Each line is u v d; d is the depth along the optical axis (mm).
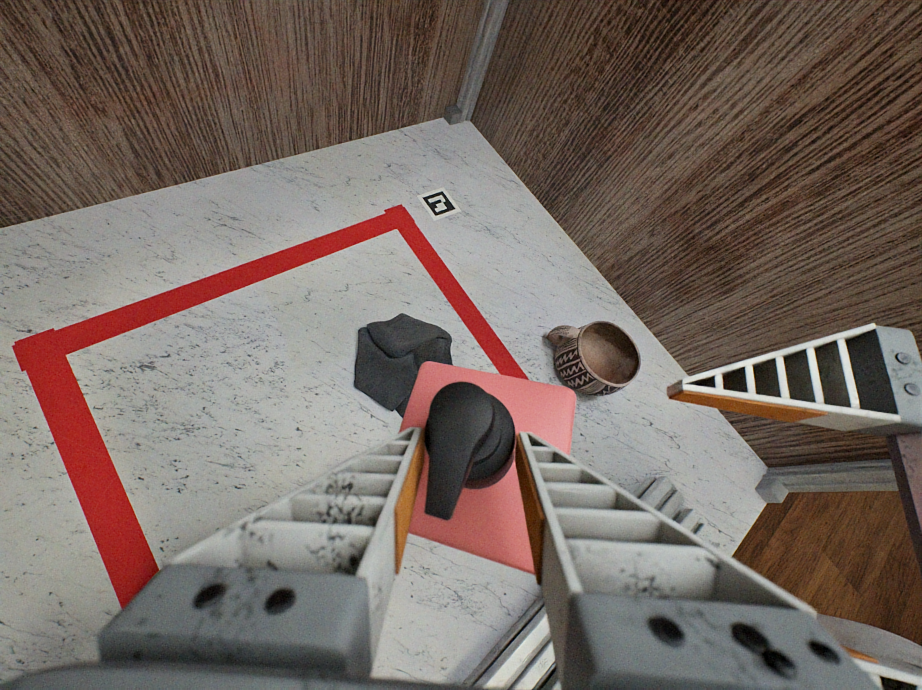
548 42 631
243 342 530
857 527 1543
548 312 685
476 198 760
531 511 96
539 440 124
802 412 139
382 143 759
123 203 572
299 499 89
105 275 522
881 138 397
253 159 649
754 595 66
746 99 466
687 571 73
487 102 792
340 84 628
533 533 93
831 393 144
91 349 481
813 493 1559
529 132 742
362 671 63
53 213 537
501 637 461
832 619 288
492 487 149
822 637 56
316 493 96
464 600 467
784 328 544
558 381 630
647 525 83
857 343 151
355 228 657
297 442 494
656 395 667
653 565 73
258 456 476
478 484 136
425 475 157
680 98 519
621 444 610
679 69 506
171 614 59
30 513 404
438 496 107
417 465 117
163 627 56
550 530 79
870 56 379
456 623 455
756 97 458
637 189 622
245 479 463
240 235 597
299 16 512
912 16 351
